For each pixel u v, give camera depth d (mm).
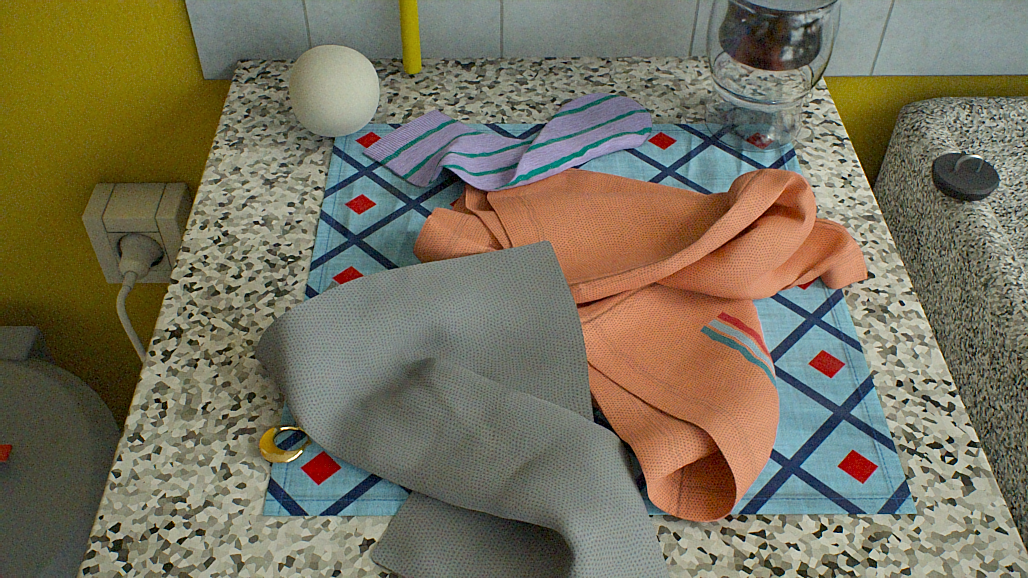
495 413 515
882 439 532
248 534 491
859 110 846
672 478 509
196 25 768
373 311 549
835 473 517
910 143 786
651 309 590
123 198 868
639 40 785
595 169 692
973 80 827
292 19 766
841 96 836
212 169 691
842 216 661
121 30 778
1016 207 865
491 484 481
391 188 676
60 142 853
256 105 745
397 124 728
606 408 529
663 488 502
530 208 619
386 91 759
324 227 648
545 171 674
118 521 495
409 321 553
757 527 495
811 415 543
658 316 588
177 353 573
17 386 888
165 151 862
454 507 500
